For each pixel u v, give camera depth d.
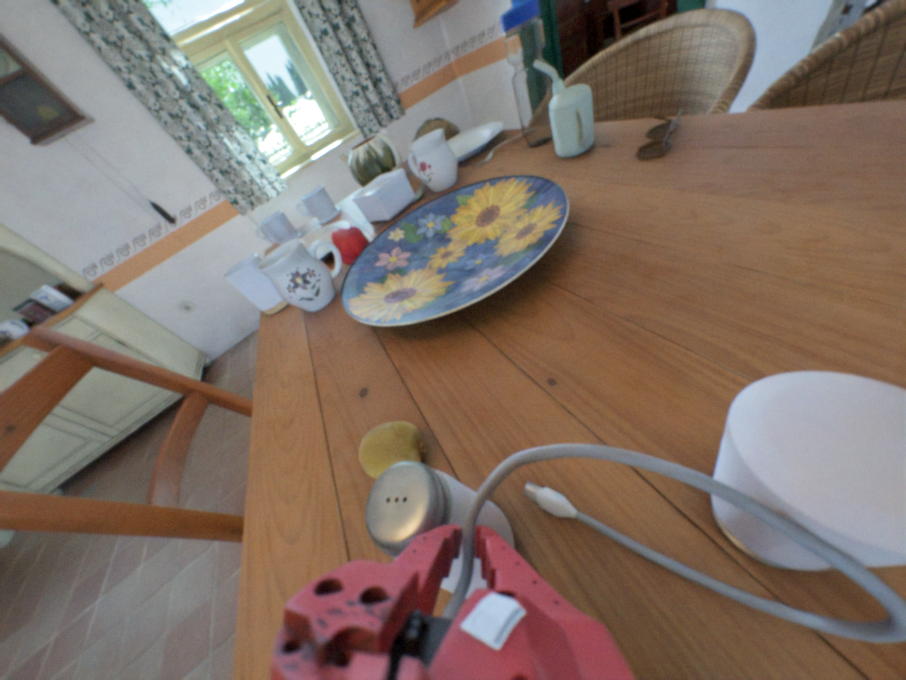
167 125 1.780
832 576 0.140
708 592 0.151
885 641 0.101
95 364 0.651
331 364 0.421
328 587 0.063
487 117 2.647
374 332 0.433
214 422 1.879
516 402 0.266
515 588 0.082
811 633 0.132
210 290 2.333
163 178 1.945
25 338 0.585
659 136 0.447
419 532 0.123
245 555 0.271
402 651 0.058
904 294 0.204
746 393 0.112
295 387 0.419
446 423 0.280
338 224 0.816
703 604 0.149
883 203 0.254
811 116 0.368
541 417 0.247
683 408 0.211
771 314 0.230
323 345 0.465
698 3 1.259
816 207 0.278
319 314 0.545
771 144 0.363
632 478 0.195
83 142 1.719
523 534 0.198
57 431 1.849
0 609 1.504
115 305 1.981
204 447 1.741
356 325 0.466
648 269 0.308
